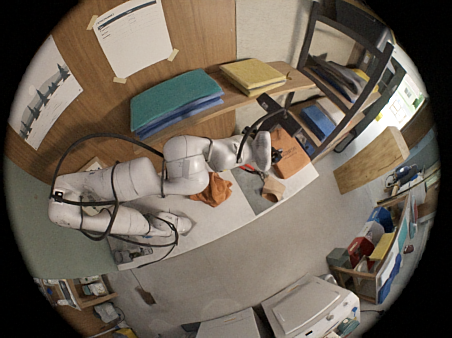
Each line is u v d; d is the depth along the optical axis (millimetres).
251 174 914
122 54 262
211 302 1134
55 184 136
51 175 356
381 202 1212
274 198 840
